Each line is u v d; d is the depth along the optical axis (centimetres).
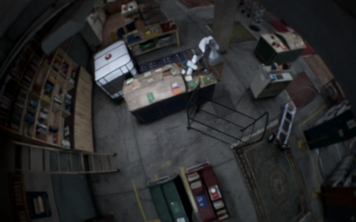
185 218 156.1
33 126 142.8
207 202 162.5
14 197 38.4
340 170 153.9
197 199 164.1
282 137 259.8
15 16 57.6
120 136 313.1
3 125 76.1
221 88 330.8
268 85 243.8
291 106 260.1
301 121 264.4
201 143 284.7
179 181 239.7
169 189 176.6
